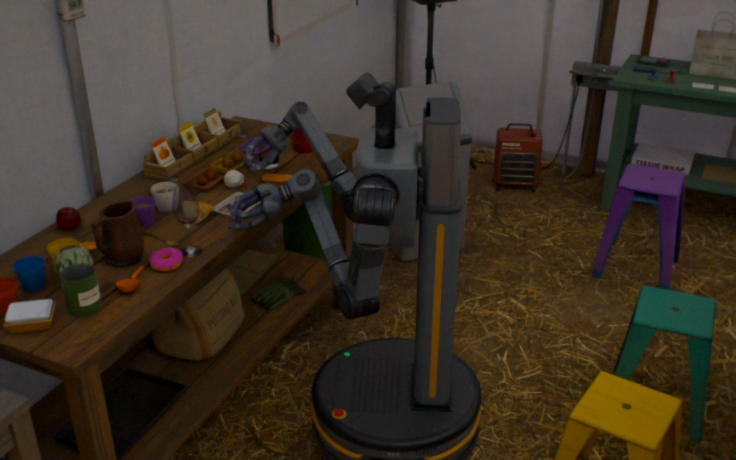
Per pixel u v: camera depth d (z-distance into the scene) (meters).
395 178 2.440
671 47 4.691
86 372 2.271
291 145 3.458
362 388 2.980
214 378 3.064
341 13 4.591
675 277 4.106
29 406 2.121
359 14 4.794
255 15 3.832
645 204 4.791
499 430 3.173
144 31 3.170
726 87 4.245
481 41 5.148
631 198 3.898
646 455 2.493
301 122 3.100
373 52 5.071
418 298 2.699
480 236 4.469
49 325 2.323
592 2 4.765
